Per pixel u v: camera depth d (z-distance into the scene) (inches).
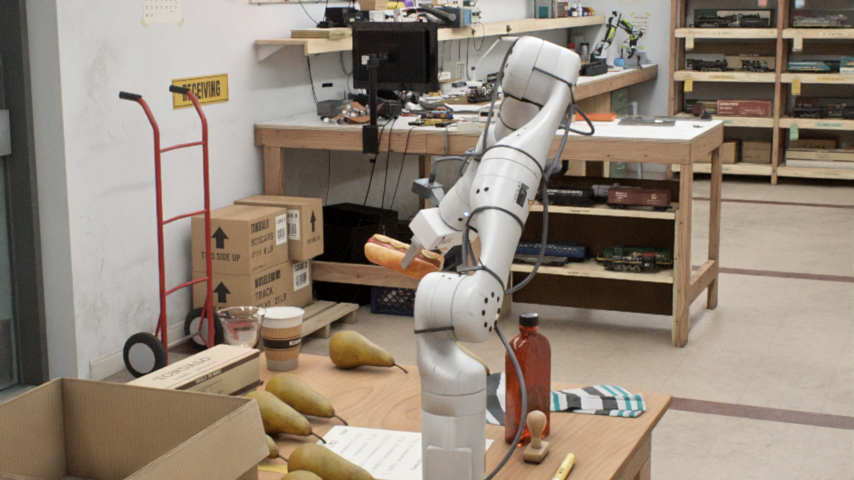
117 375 209.98
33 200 198.94
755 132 422.38
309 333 224.78
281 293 233.12
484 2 360.84
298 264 238.45
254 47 246.53
